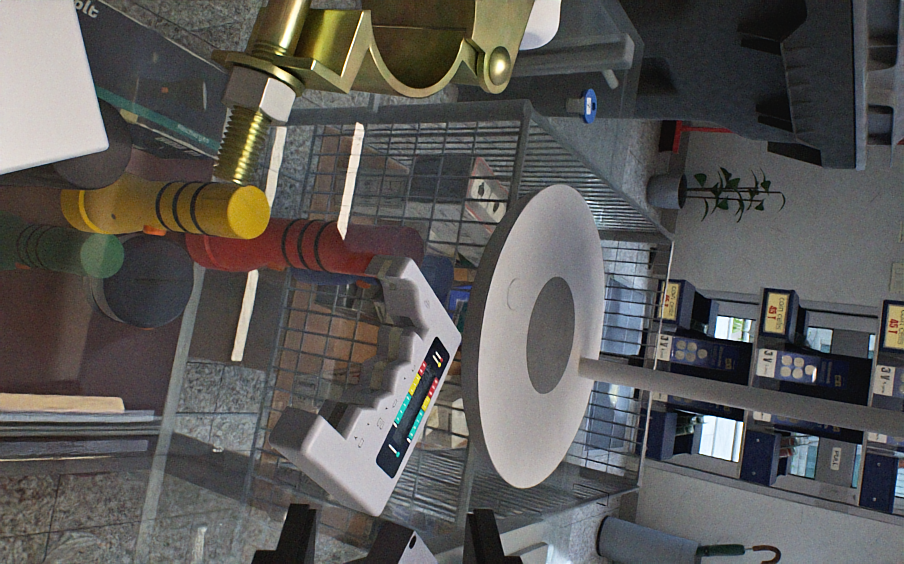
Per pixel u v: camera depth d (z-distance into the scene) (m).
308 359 0.919
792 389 1.444
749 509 3.544
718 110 1.672
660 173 3.915
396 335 0.306
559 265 0.438
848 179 3.558
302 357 0.909
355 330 0.813
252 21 1.412
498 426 0.386
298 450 0.253
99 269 0.517
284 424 0.262
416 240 0.443
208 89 0.695
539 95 1.911
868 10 1.222
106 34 0.601
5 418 0.644
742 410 1.486
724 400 0.435
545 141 0.838
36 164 0.165
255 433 0.863
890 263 3.400
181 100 0.671
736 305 3.774
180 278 0.724
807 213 3.632
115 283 0.667
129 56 0.621
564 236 0.440
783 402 0.417
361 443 0.278
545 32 0.338
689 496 3.701
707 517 3.639
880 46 1.272
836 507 3.349
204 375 1.395
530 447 0.427
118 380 0.740
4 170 0.159
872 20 1.244
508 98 1.961
